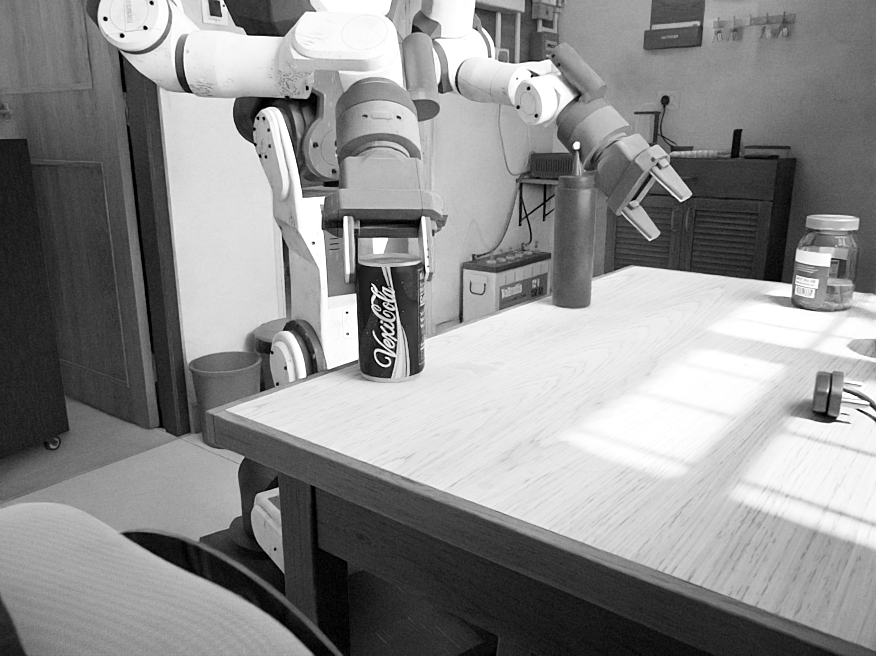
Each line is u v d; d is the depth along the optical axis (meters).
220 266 2.439
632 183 1.023
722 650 0.382
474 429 0.601
